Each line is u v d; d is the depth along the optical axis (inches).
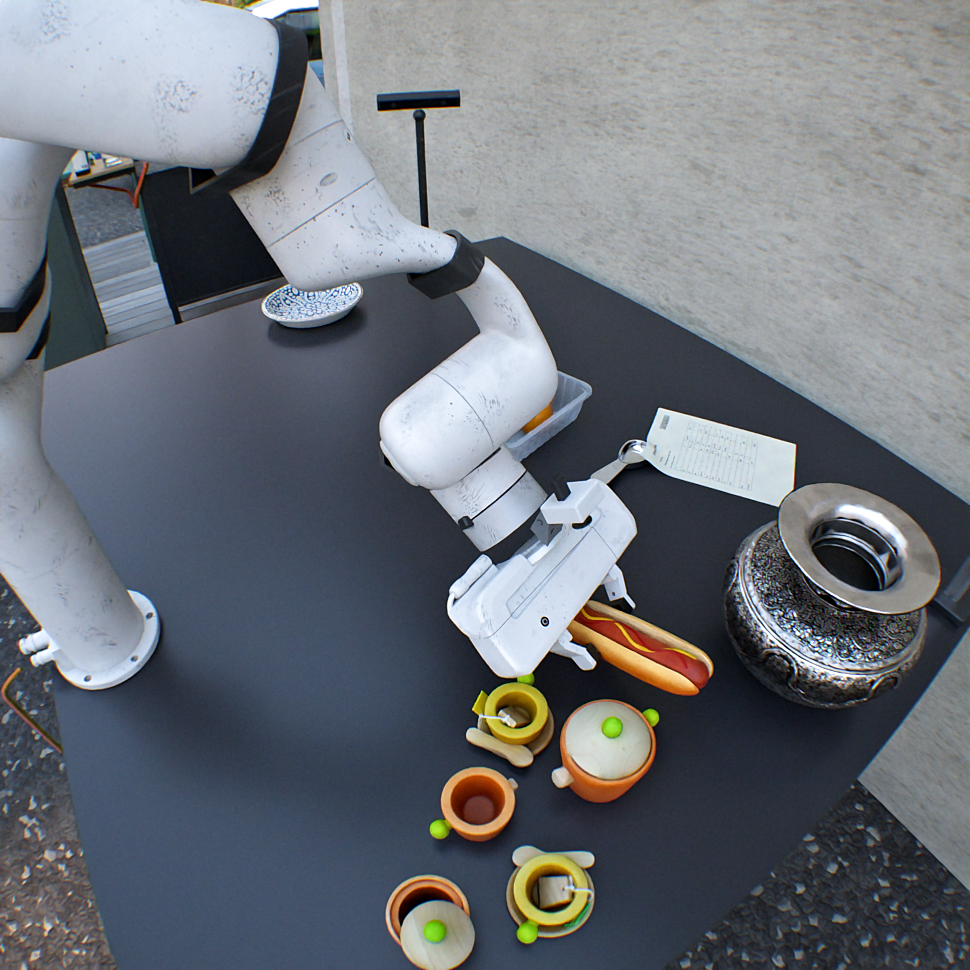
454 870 16.13
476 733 19.19
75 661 20.19
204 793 17.69
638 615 23.59
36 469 15.84
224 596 24.36
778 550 19.84
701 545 26.40
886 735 18.52
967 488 29.26
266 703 20.56
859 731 18.81
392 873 16.02
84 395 37.12
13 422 15.04
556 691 21.07
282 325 43.65
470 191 65.42
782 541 17.70
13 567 16.56
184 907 14.59
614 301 45.99
